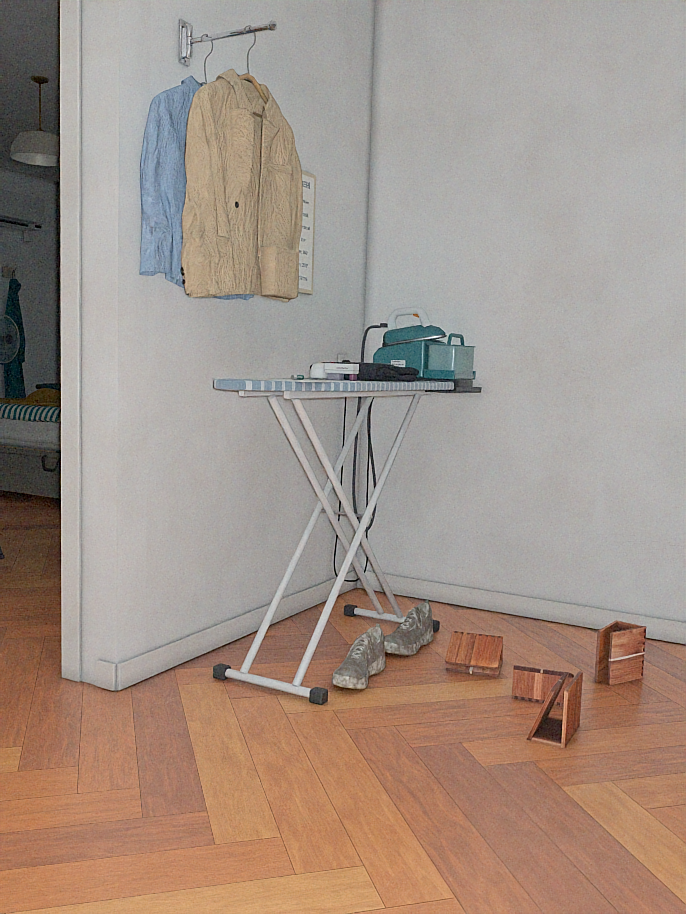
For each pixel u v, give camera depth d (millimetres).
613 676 2637
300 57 3021
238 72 2725
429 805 1874
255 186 2459
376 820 1805
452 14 3304
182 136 2409
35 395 6213
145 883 1562
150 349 2474
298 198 2599
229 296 2665
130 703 2376
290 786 1939
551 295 3202
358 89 3392
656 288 3021
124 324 2376
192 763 2033
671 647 3024
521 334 3268
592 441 3169
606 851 1716
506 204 3258
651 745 2216
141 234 2305
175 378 2579
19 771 1967
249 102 2359
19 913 1466
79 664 2515
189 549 2701
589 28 3064
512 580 3360
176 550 2647
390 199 3489
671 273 2993
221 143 2331
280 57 2917
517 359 3283
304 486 3275
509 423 3318
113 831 1730
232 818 1794
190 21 2512
